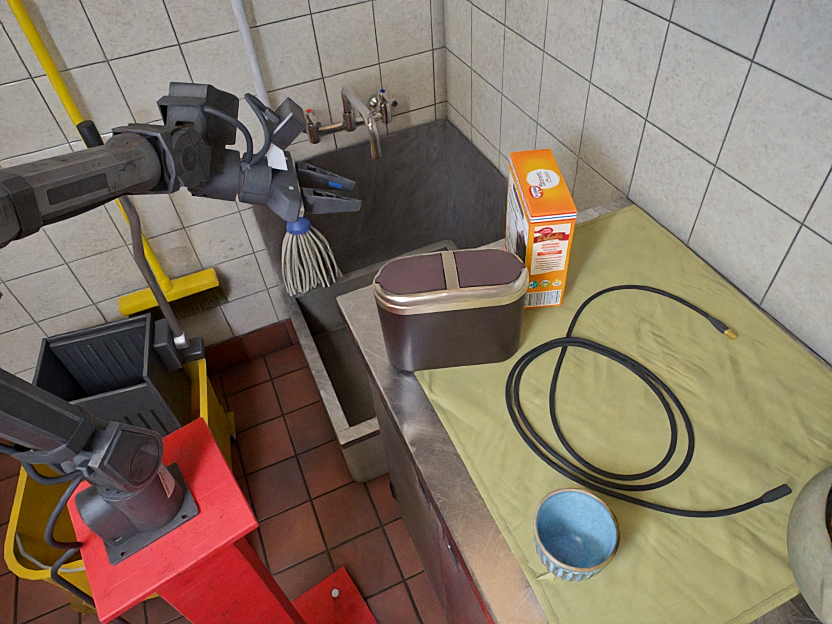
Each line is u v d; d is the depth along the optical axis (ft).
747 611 1.914
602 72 3.310
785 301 2.679
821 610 1.563
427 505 3.053
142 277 5.415
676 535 2.097
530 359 2.656
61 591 5.049
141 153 1.756
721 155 2.733
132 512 2.008
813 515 1.699
